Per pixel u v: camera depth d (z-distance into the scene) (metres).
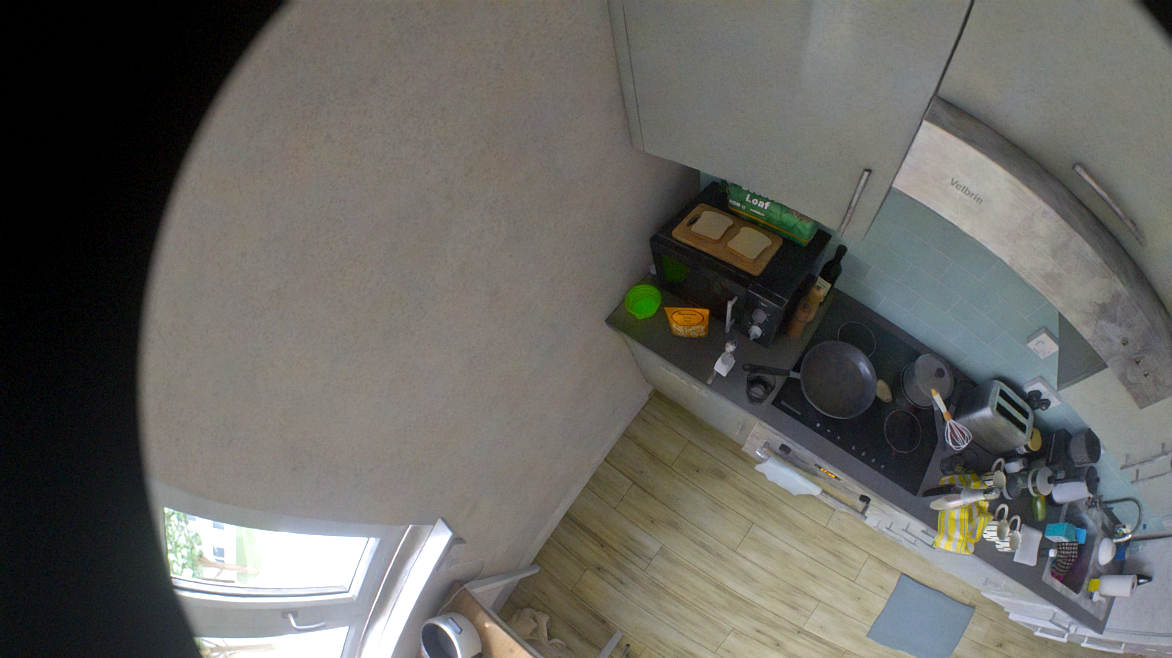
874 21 0.249
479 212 0.511
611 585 1.649
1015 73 0.188
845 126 0.436
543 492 1.434
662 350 1.123
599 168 0.714
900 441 1.018
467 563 0.983
